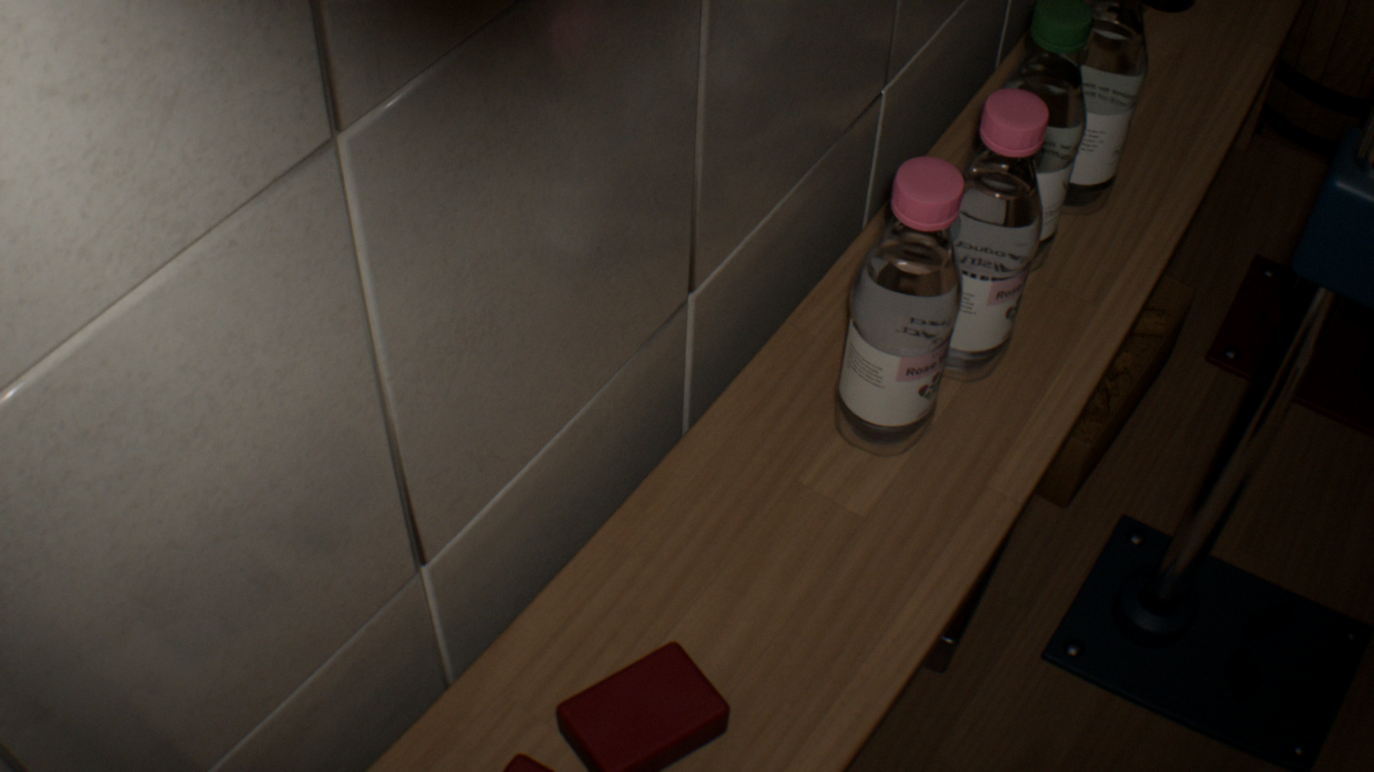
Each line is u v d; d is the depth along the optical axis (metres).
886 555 0.660
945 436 0.719
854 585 0.646
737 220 0.726
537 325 0.584
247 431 0.440
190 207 0.382
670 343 0.713
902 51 0.848
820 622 0.630
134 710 0.434
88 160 0.343
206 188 0.385
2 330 0.334
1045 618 0.961
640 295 0.660
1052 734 0.880
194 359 0.406
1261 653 0.912
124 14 0.337
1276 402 0.773
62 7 0.319
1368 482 1.041
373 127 0.442
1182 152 0.899
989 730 0.886
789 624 0.629
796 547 0.664
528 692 0.596
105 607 0.404
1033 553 1.008
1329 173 0.676
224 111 0.381
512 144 0.515
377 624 0.563
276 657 0.503
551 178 0.549
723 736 0.580
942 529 0.672
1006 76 0.959
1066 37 0.719
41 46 0.318
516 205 0.534
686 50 0.606
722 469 0.702
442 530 0.580
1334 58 1.388
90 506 0.385
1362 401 1.102
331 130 0.425
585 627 0.626
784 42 0.691
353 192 0.445
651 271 0.660
